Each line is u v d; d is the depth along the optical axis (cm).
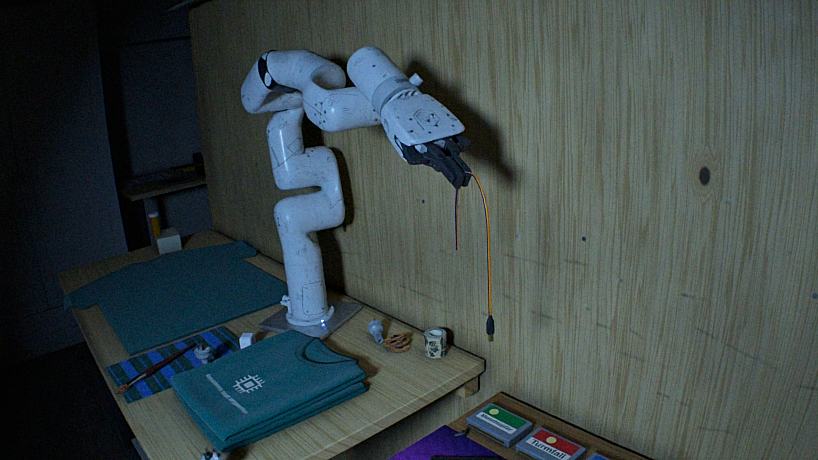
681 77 73.8
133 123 346.1
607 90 83.8
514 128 99.7
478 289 117.2
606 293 93.3
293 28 146.0
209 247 201.6
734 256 74.1
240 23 169.1
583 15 83.1
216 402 101.4
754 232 70.9
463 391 120.5
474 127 106.9
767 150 66.6
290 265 134.2
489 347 119.0
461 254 118.5
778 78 62.7
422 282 130.7
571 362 102.7
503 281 111.2
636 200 84.9
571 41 86.1
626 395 94.6
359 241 146.3
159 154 363.7
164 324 141.0
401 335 126.7
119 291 163.9
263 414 96.5
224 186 208.1
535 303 106.2
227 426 92.7
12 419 216.9
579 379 102.2
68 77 261.6
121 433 203.3
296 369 112.2
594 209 91.3
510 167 102.8
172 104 362.7
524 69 94.6
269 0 152.4
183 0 167.9
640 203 84.4
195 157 380.7
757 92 65.6
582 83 86.8
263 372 111.5
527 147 98.7
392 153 127.3
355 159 138.7
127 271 181.1
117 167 344.4
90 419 223.2
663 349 86.9
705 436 83.3
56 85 257.8
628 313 90.8
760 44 63.3
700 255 78.4
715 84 70.1
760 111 66.0
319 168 131.8
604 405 98.9
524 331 110.1
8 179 248.0
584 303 97.4
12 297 259.4
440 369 116.8
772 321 71.1
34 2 278.9
